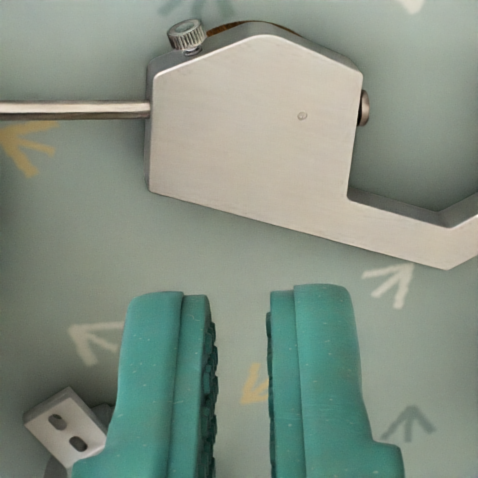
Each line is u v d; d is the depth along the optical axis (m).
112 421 0.130
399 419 0.285
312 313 0.144
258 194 0.227
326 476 0.118
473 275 0.266
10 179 0.229
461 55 0.235
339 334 0.141
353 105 0.221
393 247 0.241
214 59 0.210
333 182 0.229
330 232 0.235
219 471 0.282
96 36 0.217
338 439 0.123
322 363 0.136
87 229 0.239
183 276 0.250
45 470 0.257
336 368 0.135
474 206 0.244
